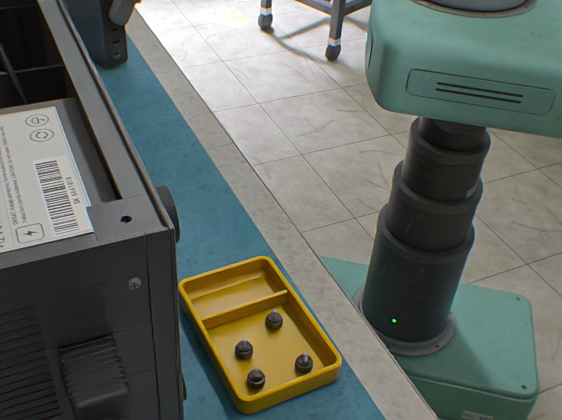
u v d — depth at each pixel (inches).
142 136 25.26
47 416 11.84
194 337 18.04
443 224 41.89
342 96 95.34
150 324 11.46
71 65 14.33
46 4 16.65
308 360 17.05
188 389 16.77
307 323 18.06
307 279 20.03
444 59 30.32
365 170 81.87
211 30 109.67
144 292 10.93
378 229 45.28
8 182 12.09
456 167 39.64
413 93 31.58
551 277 69.08
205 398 16.59
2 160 12.58
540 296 66.91
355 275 54.38
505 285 67.86
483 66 30.09
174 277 10.94
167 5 116.41
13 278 9.65
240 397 15.86
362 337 18.43
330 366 16.65
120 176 11.44
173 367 12.35
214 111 90.57
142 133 25.42
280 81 97.79
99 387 10.41
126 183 11.30
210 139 25.48
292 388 16.32
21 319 10.21
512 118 31.27
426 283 44.60
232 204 22.44
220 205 22.37
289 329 18.26
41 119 13.72
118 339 11.36
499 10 33.21
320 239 71.82
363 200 77.33
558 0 34.88
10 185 12.02
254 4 118.57
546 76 29.71
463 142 39.03
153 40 31.59
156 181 23.19
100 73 28.78
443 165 39.67
